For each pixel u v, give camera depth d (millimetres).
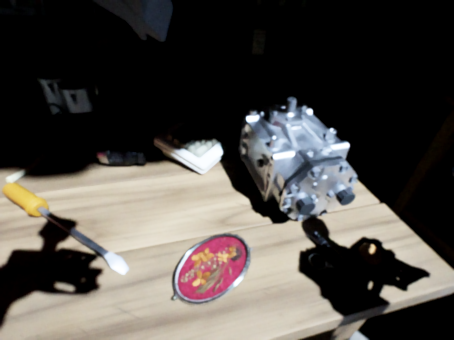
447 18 6217
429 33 6334
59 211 501
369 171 2017
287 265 433
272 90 2632
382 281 418
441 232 1278
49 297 375
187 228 484
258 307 378
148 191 556
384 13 5250
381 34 6019
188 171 616
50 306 366
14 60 3710
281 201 462
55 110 1344
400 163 2121
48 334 339
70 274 404
